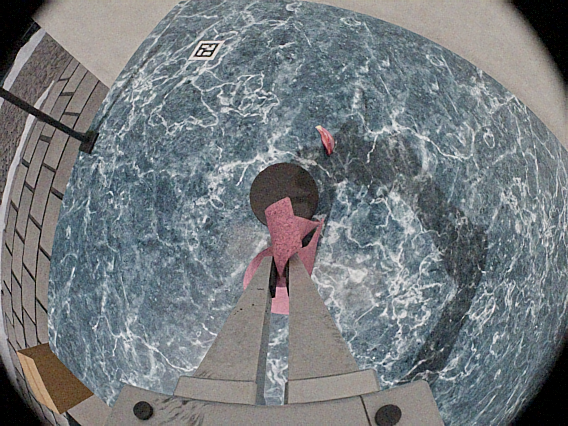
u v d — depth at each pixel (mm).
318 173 408
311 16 467
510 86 405
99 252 425
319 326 89
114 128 465
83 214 442
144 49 502
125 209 431
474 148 388
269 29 467
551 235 331
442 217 378
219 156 427
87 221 439
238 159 423
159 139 445
